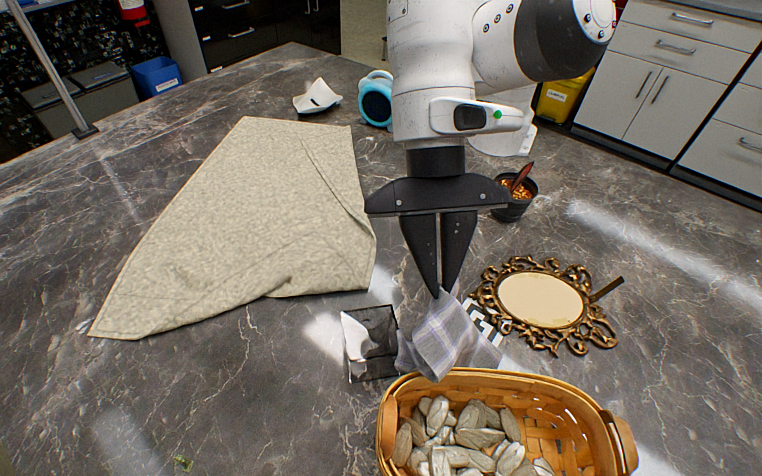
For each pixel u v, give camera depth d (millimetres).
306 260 671
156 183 847
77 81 1924
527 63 326
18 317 604
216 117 1049
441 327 415
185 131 1001
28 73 1877
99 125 1038
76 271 672
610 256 687
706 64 1627
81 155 935
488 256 690
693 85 1705
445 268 415
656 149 1977
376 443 400
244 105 1094
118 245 716
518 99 807
